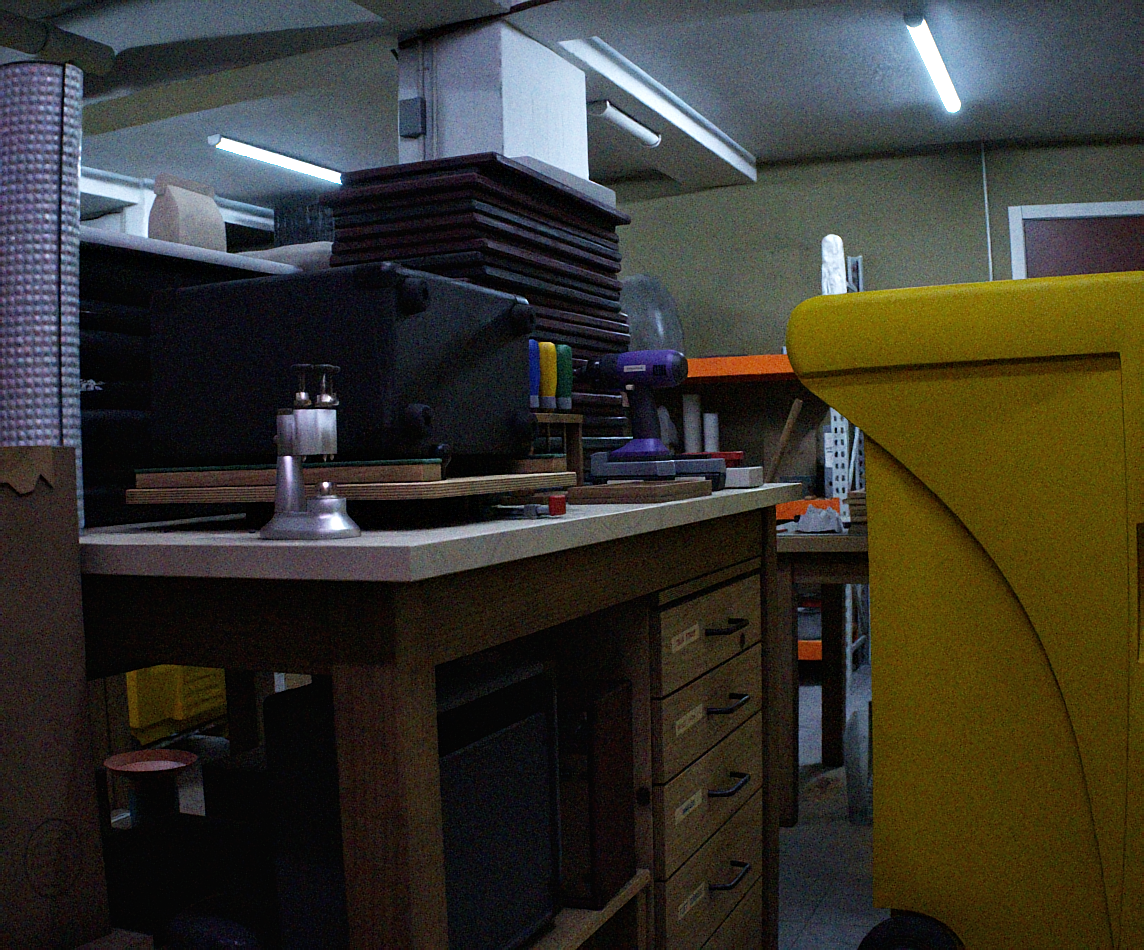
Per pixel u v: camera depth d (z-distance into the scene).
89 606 1.253
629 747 1.723
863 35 4.207
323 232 6.780
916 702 2.203
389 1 3.452
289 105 4.908
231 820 2.013
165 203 1.704
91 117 4.402
